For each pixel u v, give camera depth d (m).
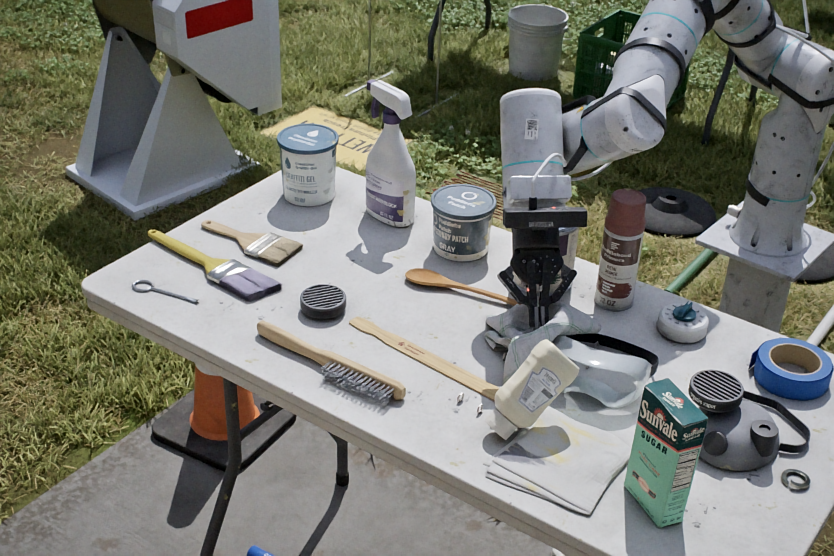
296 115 4.270
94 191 3.734
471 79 4.550
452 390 1.754
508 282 1.813
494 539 2.518
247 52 3.531
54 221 3.538
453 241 2.036
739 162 3.995
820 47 2.203
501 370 1.799
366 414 1.700
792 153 2.271
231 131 4.092
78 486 2.609
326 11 5.188
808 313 3.302
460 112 4.258
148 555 2.444
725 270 3.478
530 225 1.736
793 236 2.378
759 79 2.259
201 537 2.493
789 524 1.541
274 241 2.071
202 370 2.657
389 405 1.719
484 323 1.903
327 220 2.164
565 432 1.672
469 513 2.582
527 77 4.614
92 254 3.381
